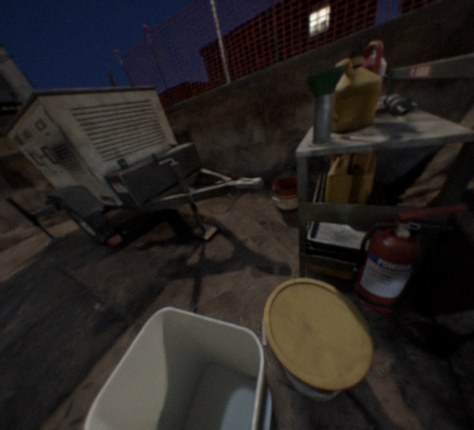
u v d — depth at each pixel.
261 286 1.067
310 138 0.699
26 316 1.324
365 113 0.604
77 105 1.254
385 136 0.503
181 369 0.640
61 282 1.589
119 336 1.009
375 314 0.802
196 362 0.717
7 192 2.801
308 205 0.692
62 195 1.571
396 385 0.609
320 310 0.551
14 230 2.781
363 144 0.492
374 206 0.576
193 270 1.321
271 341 0.507
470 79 1.289
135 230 2.134
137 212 2.636
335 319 0.521
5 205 2.773
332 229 0.966
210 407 0.660
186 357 0.667
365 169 0.891
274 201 1.913
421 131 0.467
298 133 2.177
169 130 1.961
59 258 1.995
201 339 0.622
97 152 1.385
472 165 0.418
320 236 0.943
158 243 1.759
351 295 0.896
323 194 1.325
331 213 0.665
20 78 2.014
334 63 1.715
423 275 0.865
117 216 2.696
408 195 1.297
